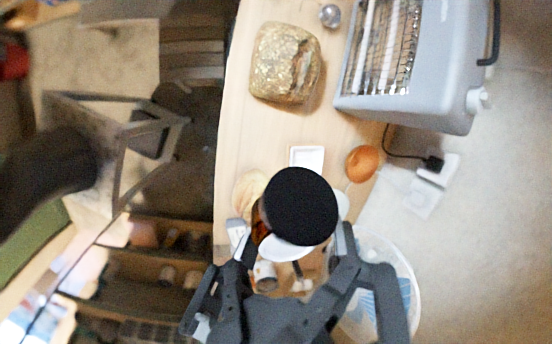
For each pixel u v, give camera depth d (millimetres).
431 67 114
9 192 119
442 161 245
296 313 65
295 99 280
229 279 101
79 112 280
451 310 179
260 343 57
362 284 69
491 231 149
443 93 108
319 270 678
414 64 135
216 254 480
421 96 134
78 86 716
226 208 425
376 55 196
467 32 65
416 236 323
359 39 228
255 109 326
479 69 86
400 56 146
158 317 560
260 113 332
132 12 461
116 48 696
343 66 286
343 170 440
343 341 456
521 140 97
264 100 321
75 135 286
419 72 131
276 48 213
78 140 292
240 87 300
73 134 282
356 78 244
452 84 97
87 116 293
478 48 73
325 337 51
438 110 118
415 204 304
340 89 296
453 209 239
